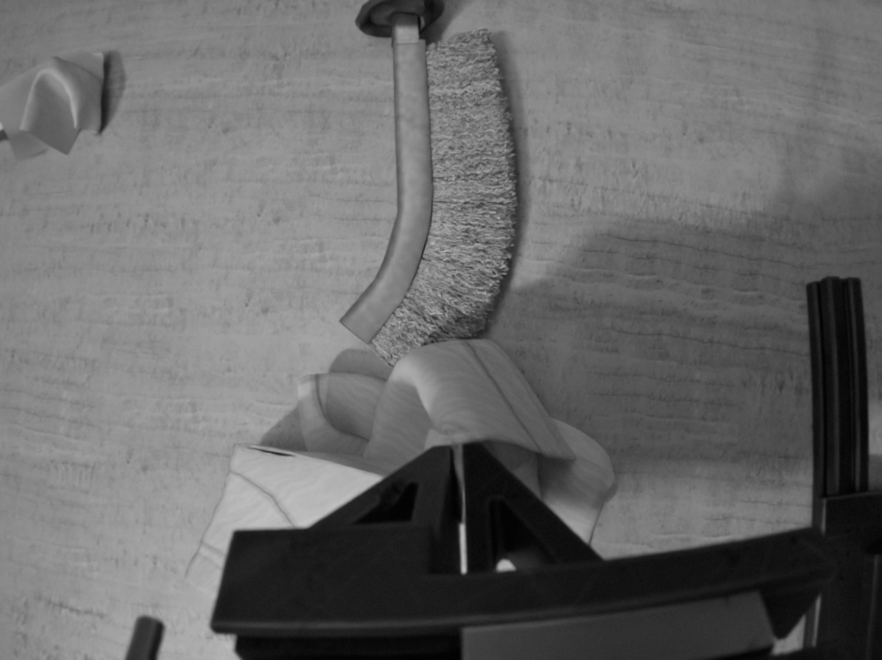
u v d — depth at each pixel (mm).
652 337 255
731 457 249
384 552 80
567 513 228
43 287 258
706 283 259
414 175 246
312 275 259
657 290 258
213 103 269
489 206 244
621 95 270
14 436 248
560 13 276
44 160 266
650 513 246
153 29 275
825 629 213
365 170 265
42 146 263
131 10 277
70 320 256
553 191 264
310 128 267
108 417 250
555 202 263
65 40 276
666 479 248
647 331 256
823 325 243
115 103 270
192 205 263
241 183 264
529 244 261
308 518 236
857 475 228
